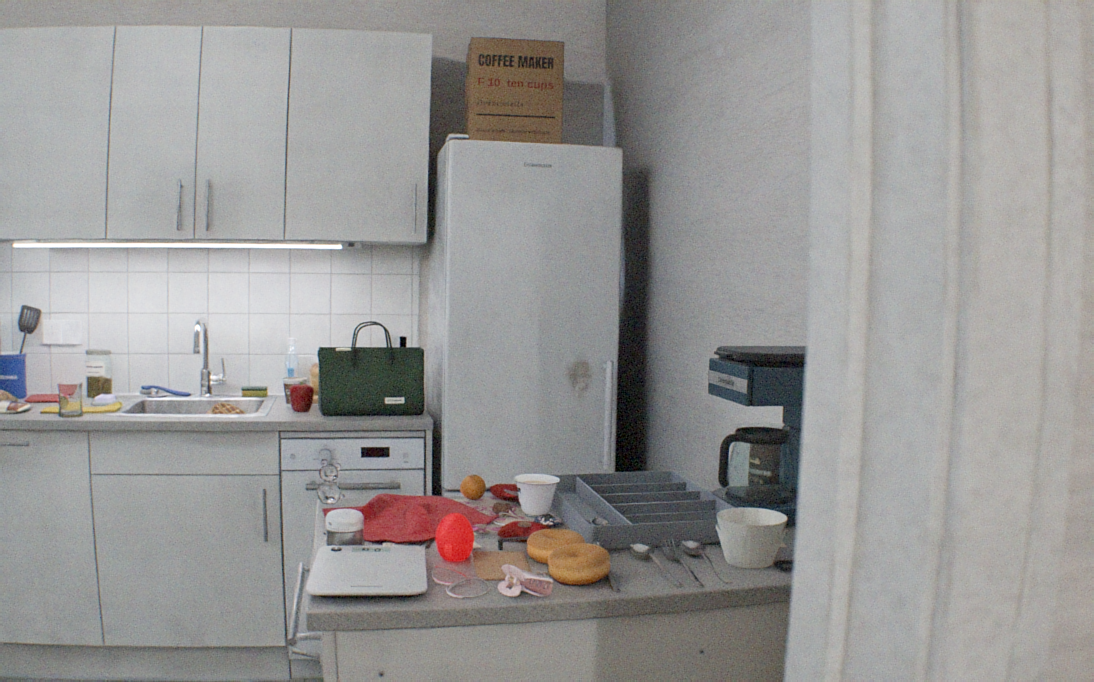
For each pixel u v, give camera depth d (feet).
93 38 9.057
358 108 9.788
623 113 10.695
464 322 9.162
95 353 9.862
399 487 9.162
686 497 5.836
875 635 1.348
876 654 1.341
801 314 6.480
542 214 9.253
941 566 1.224
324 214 9.801
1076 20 1.172
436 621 4.000
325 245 9.965
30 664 8.826
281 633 9.231
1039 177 1.184
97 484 8.689
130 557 8.816
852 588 1.422
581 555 4.494
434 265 10.325
